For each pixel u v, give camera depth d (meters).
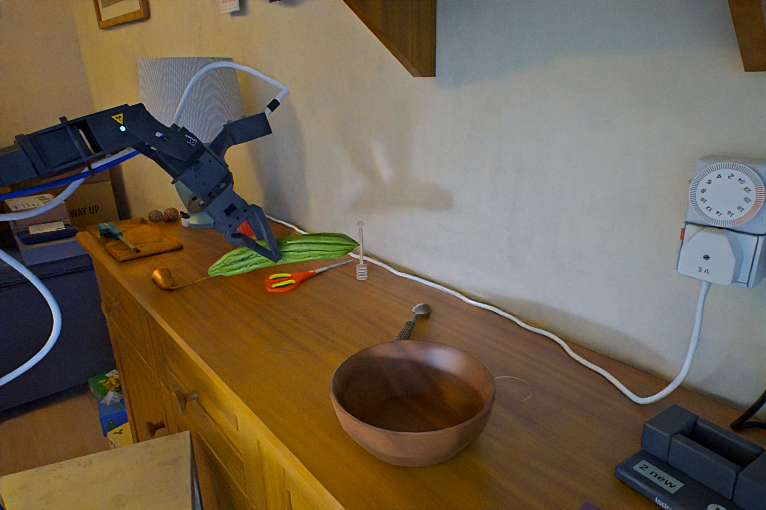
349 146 1.060
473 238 0.852
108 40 2.217
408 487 0.478
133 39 1.961
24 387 1.890
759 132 0.522
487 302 0.861
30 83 2.544
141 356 1.109
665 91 0.578
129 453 0.812
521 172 0.749
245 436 0.676
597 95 0.638
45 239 1.861
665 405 0.585
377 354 0.598
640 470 0.471
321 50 1.057
